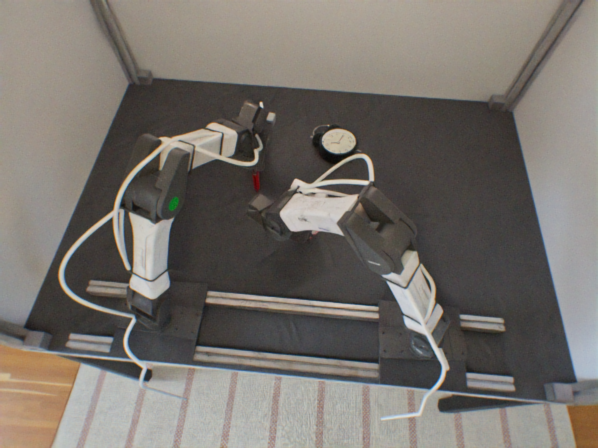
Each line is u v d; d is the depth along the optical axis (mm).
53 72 961
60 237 1043
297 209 724
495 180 1154
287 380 1625
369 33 1129
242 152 855
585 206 906
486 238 1060
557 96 1050
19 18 841
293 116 1272
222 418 1554
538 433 1537
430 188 1138
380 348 872
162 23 1163
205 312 955
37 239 955
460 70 1211
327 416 1561
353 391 1606
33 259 947
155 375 1631
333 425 1545
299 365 868
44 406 1575
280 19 1116
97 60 1143
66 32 996
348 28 1121
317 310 929
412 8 1052
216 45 1214
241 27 1151
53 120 976
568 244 954
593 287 859
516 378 887
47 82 943
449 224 1080
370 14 1078
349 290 985
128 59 1247
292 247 1042
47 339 906
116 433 1527
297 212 720
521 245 1050
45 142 954
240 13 1112
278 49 1205
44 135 949
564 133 1007
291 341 923
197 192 1125
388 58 1197
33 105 904
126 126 1245
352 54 1196
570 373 893
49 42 938
